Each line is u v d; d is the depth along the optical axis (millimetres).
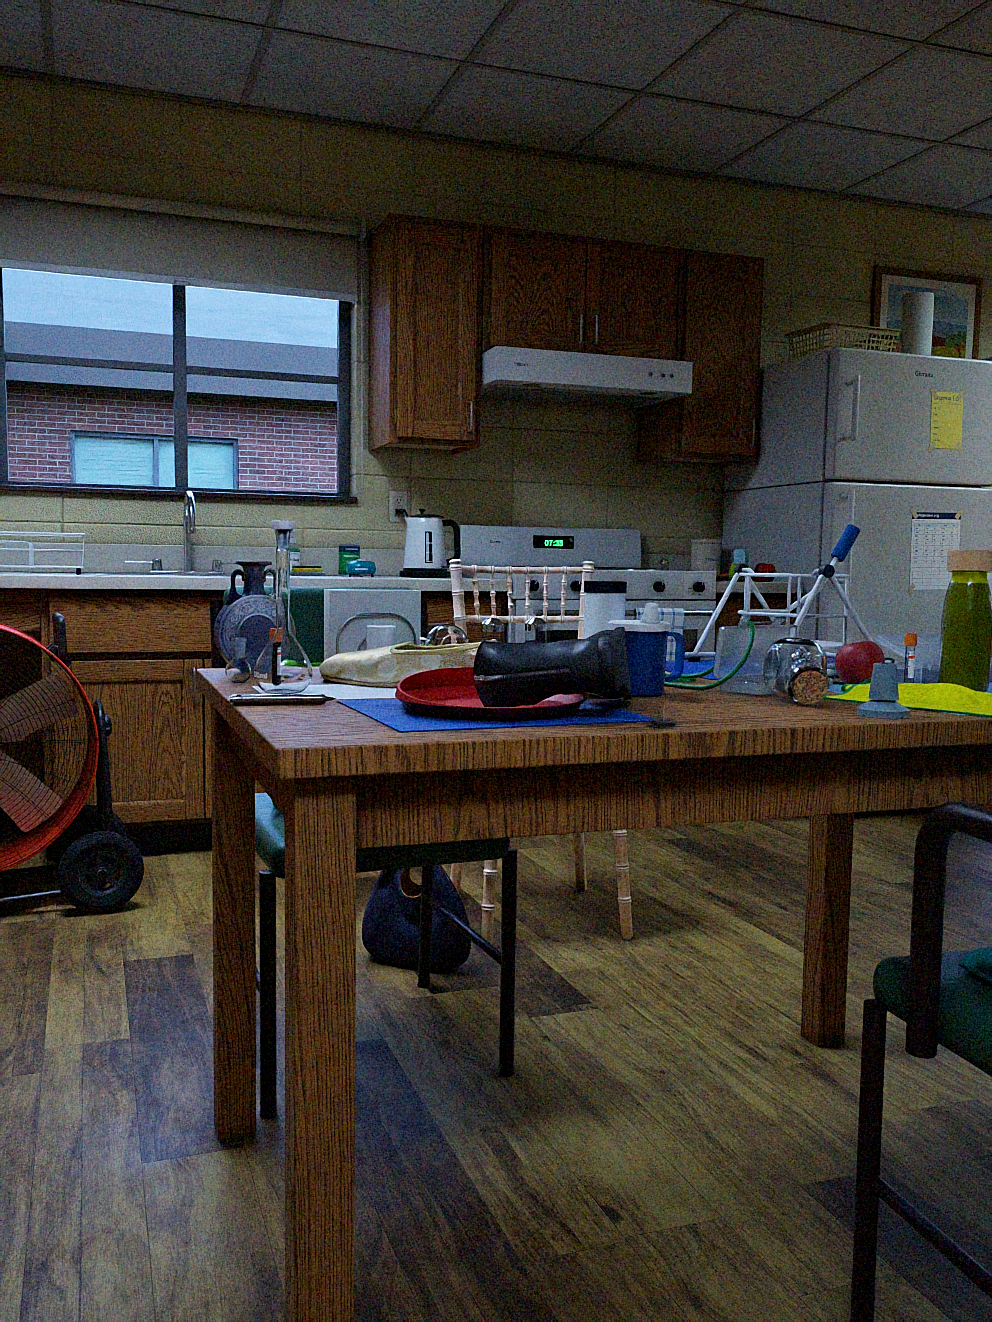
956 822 1146
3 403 3836
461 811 1142
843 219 4748
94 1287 1426
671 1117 1880
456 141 4164
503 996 2009
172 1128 1822
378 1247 1514
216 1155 1741
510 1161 1735
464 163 4182
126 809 3397
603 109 3879
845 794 1300
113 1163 1715
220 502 3999
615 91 3723
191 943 2697
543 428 4383
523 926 2856
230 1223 1564
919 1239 1553
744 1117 1884
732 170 4459
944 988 1232
